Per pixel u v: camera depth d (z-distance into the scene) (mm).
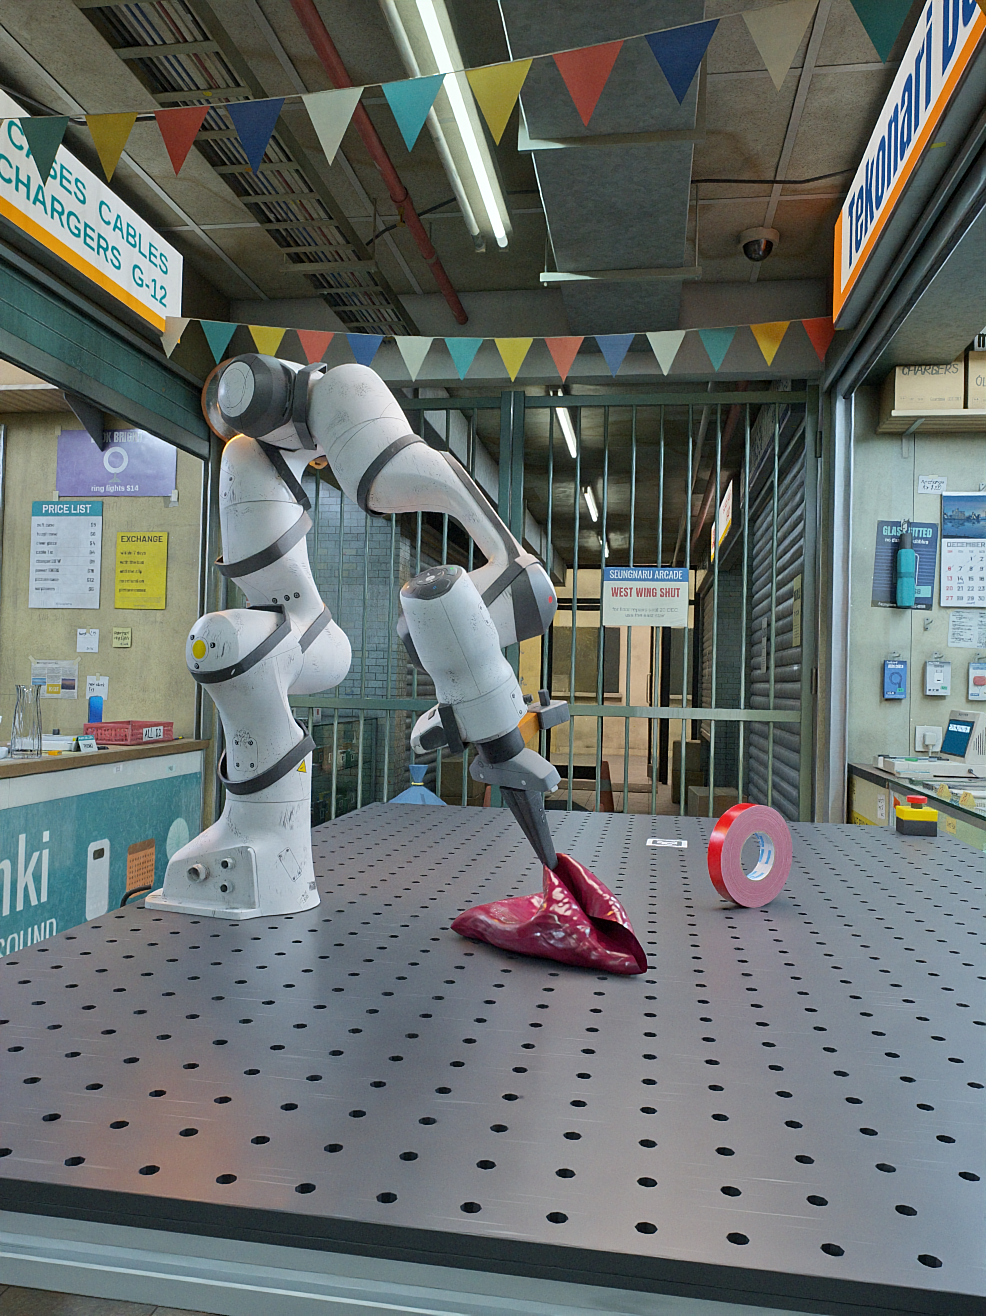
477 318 3595
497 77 1705
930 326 2809
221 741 3750
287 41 2205
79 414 3654
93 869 2964
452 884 1454
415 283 3527
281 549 1272
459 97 2065
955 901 1423
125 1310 1785
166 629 3756
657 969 1044
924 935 1220
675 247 2656
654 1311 530
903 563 3283
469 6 2075
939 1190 596
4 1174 587
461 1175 599
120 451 3799
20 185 2401
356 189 2859
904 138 2100
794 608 4216
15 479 3871
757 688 5604
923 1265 518
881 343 2737
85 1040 802
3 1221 594
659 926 1231
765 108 2413
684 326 3477
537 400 3588
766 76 2283
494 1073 757
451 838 1872
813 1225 554
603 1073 762
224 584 3745
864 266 2498
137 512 3786
